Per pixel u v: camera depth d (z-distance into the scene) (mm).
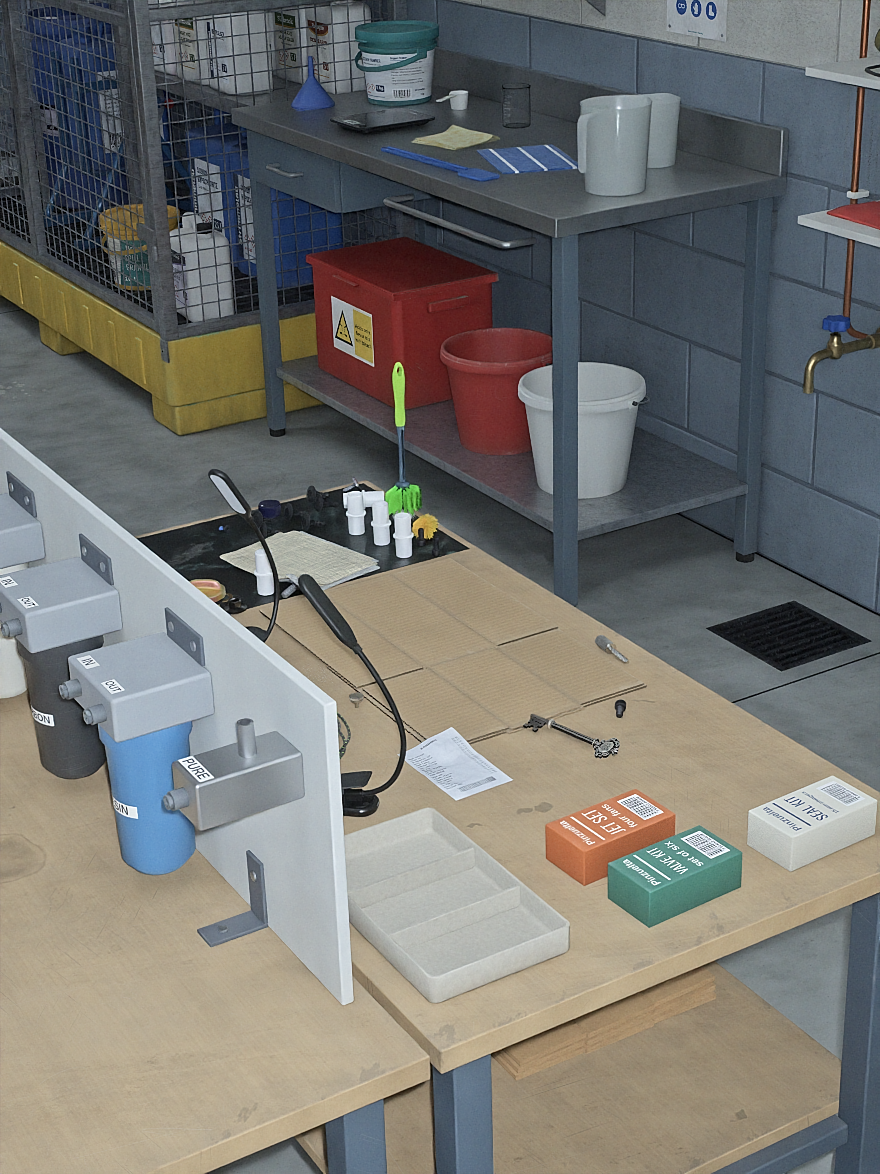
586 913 1804
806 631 4141
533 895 1782
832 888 1830
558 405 4046
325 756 1583
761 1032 2174
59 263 5883
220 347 5347
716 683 3934
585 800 1989
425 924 1755
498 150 4417
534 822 1953
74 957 1766
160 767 1789
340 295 5035
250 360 5410
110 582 1944
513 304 5187
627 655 2289
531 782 2026
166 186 6660
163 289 5196
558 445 4084
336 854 1622
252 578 2526
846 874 1851
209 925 1798
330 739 1576
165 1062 1624
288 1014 1678
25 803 2019
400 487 2649
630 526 4697
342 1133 1647
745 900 1815
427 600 2431
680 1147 2006
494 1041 1656
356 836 1891
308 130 4715
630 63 4491
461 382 4548
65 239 5815
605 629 2355
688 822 1944
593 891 1837
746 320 4249
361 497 2628
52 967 1753
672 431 4698
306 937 1721
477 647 2304
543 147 4431
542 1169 1983
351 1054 1626
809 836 1854
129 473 5132
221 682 1750
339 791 1600
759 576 4406
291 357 5476
